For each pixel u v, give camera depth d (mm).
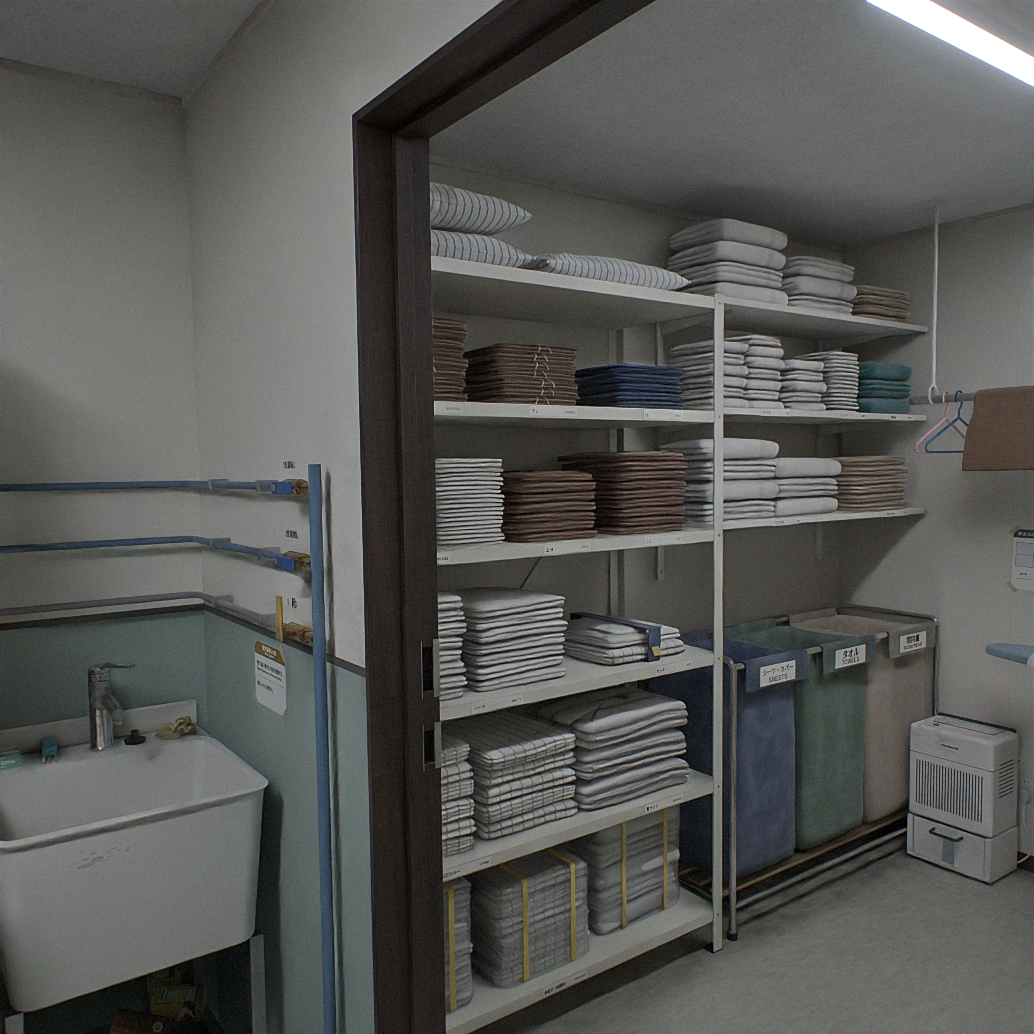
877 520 3512
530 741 2271
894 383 3245
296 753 1696
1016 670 3107
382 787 1434
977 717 3227
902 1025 2269
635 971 2526
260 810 1718
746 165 2577
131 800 1923
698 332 3112
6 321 1878
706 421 2491
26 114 1882
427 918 1497
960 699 3275
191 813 1626
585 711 2439
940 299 3261
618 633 2455
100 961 1561
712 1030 2259
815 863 3189
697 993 2417
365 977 1490
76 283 1953
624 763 2434
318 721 1503
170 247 2065
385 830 1441
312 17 1471
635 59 1891
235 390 1878
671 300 2388
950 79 2012
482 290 2188
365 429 1387
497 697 2111
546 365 2187
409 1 1213
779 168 2607
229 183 1844
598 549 2277
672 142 2384
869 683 3141
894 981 2461
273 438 1712
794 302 2912
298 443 1611
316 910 1653
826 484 3077
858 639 2988
